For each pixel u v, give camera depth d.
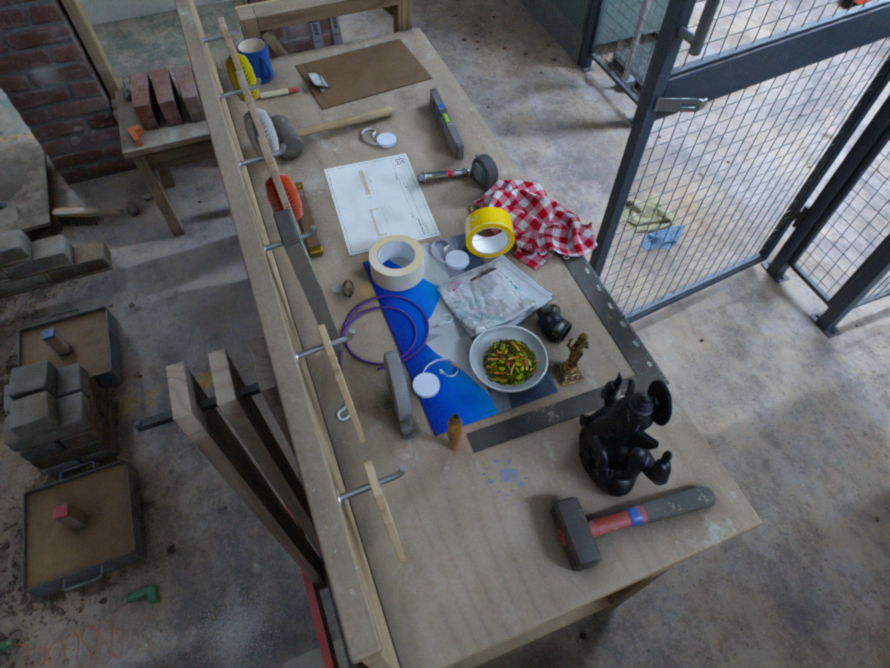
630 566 0.926
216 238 2.484
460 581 0.913
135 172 2.715
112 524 1.733
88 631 1.641
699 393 2.075
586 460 0.997
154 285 2.339
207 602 1.685
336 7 1.667
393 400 1.021
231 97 1.615
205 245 2.461
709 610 1.679
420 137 1.521
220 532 1.796
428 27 3.435
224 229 2.513
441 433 1.051
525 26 3.446
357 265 1.275
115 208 2.477
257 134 1.085
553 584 0.911
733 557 1.761
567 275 1.262
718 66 1.285
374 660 0.516
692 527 0.961
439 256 1.287
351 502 0.982
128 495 1.782
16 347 2.171
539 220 1.285
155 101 2.217
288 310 1.059
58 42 2.215
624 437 0.912
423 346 1.155
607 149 2.822
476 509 0.976
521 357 1.095
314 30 2.362
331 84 1.646
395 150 1.492
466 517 0.969
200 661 1.601
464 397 1.091
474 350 1.131
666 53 1.177
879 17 1.439
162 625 1.651
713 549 1.774
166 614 1.667
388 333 1.175
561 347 1.158
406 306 1.210
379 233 1.328
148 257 2.422
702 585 1.716
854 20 1.398
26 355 2.062
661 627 1.653
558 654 1.614
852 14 1.386
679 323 2.246
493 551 0.938
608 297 1.226
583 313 1.205
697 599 1.695
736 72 1.332
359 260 1.283
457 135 1.458
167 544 1.775
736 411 2.036
